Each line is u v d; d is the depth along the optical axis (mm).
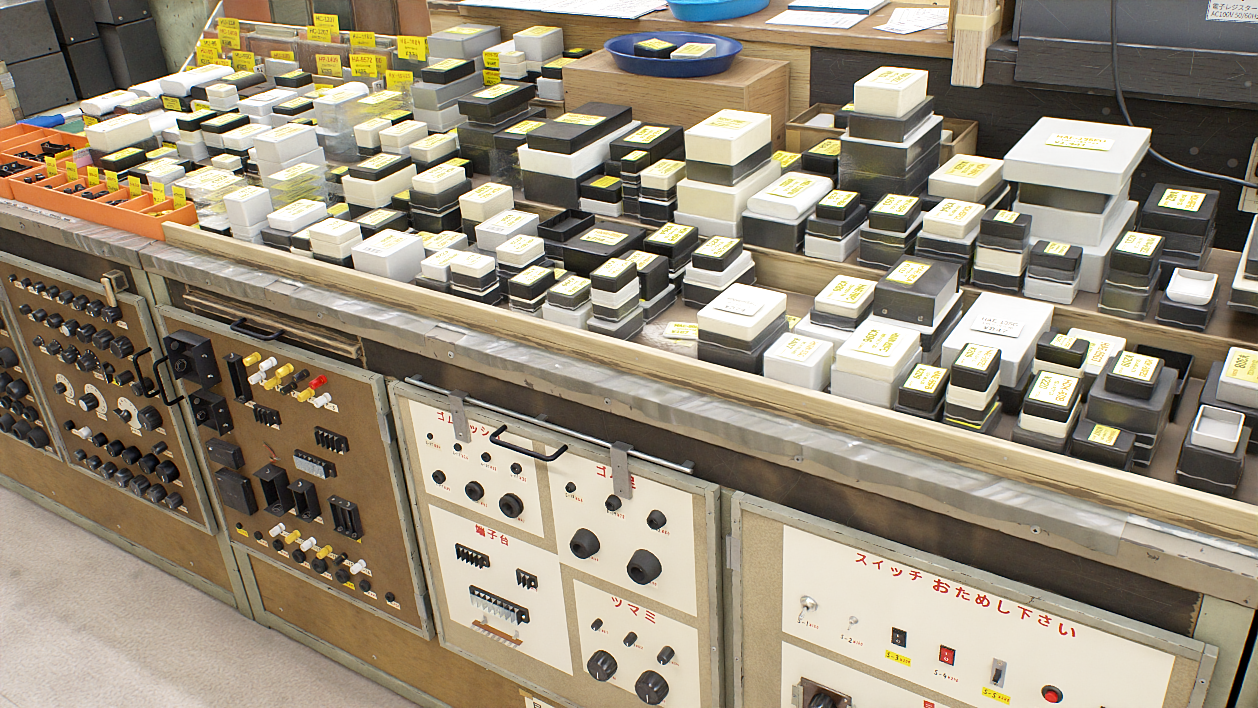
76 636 1970
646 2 1741
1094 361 1064
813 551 1101
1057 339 1015
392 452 1447
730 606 1229
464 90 1693
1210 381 1011
